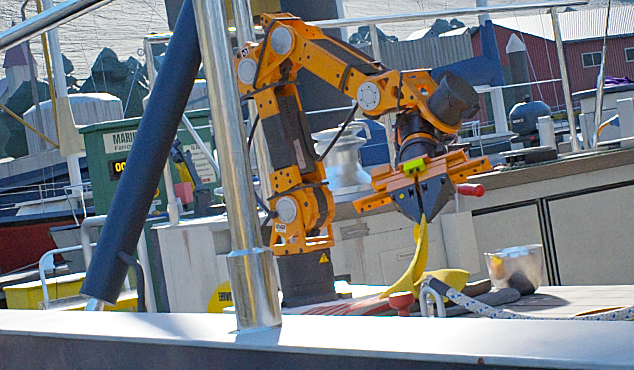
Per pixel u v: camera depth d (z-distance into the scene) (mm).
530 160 5131
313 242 2278
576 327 901
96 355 1379
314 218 2199
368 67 2153
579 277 5063
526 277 1929
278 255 2237
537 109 10176
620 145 5360
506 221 4910
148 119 2113
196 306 4802
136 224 2082
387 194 2009
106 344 1354
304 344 1035
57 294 8285
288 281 2212
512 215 4926
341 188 4543
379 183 2008
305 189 2204
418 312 1828
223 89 1178
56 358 1475
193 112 9013
